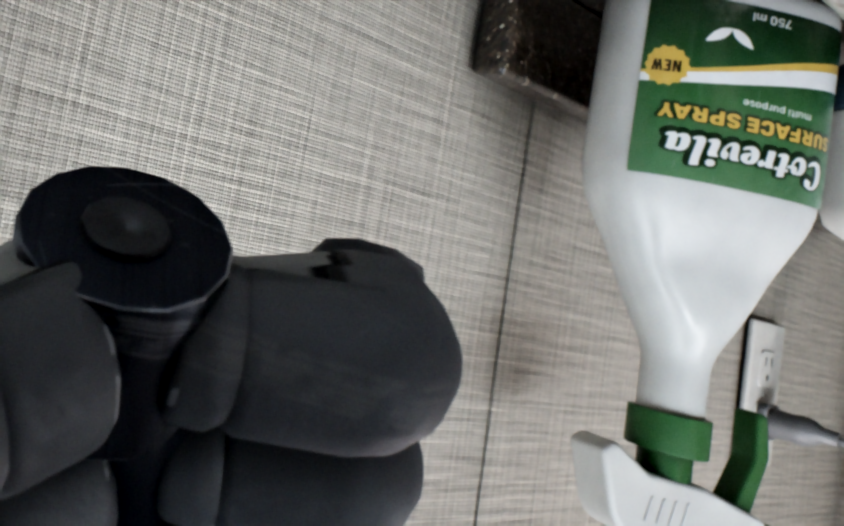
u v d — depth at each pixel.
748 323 0.749
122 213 0.062
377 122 0.454
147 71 0.362
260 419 0.059
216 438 0.072
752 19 0.447
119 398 0.057
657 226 0.445
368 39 0.447
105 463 0.070
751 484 0.452
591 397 0.598
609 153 0.456
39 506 0.067
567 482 0.582
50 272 0.056
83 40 0.342
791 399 0.821
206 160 0.384
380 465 0.070
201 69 0.380
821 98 0.452
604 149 0.460
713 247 0.443
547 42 0.508
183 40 0.373
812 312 0.847
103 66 0.349
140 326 0.056
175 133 0.372
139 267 0.058
